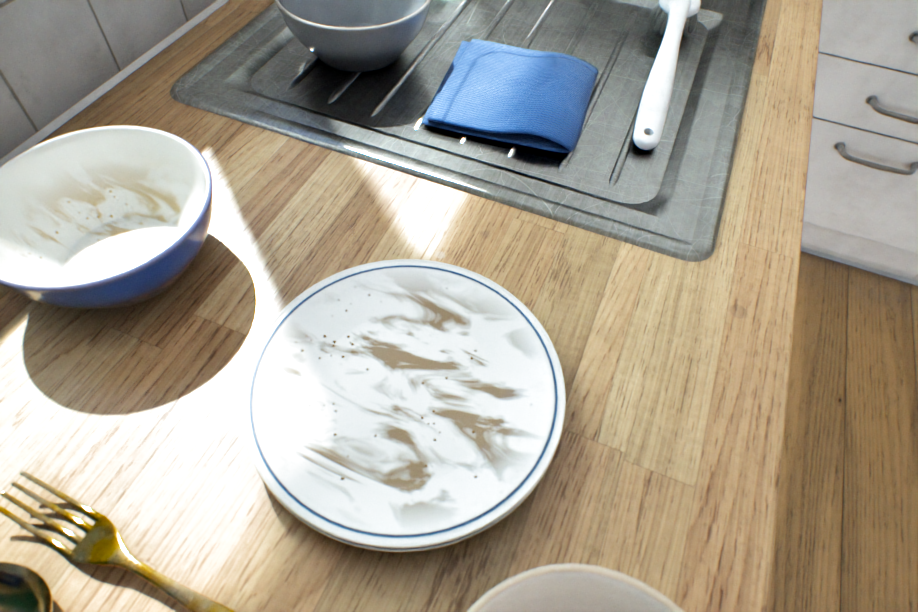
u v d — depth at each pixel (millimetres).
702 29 661
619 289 431
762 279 441
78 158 427
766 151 531
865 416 1384
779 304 428
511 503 313
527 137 528
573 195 485
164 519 325
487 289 398
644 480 347
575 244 456
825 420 1375
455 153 516
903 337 1522
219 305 411
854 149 1362
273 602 302
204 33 616
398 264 407
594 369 390
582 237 461
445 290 402
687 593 311
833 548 1204
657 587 312
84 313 404
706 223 469
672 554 323
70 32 503
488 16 662
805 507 1252
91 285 341
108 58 545
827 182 1445
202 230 385
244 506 330
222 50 591
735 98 571
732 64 609
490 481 326
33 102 494
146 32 574
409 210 472
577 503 337
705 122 549
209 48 599
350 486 325
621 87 589
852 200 1454
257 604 302
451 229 461
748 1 689
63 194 428
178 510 328
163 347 390
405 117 549
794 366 1459
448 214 471
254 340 395
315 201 475
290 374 363
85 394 368
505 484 322
